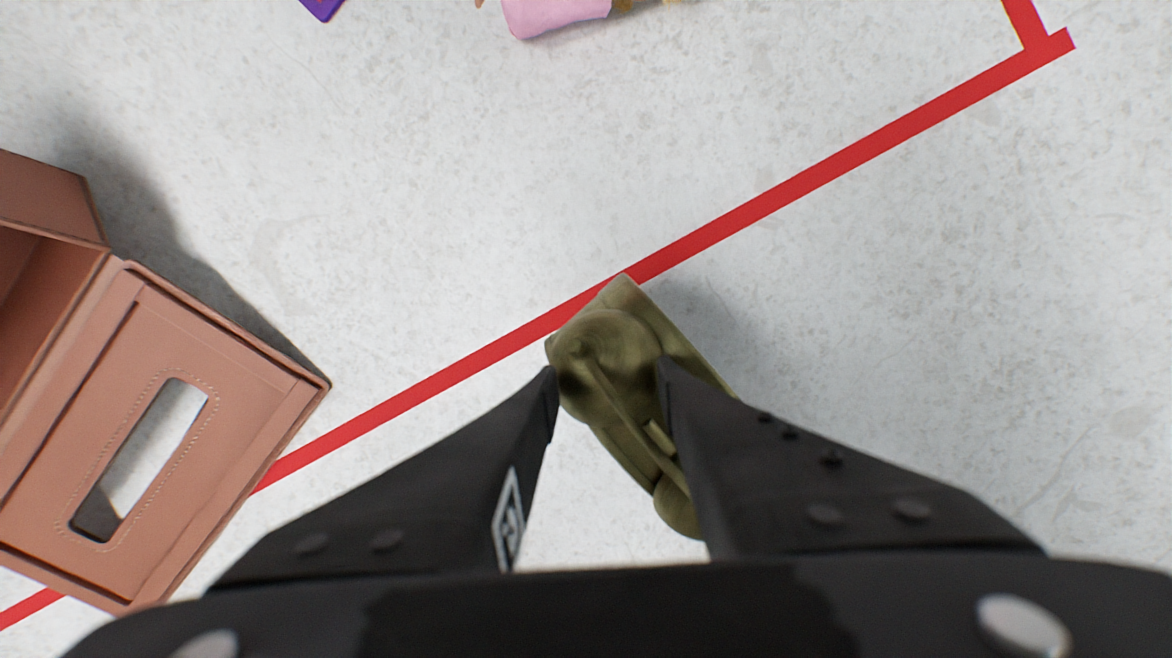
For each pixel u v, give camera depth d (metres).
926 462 0.286
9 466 0.300
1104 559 0.051
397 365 0.311
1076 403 0.275
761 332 0.287
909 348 0.280
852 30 0.263
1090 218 0.263
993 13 0.256
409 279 0.303
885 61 0.263
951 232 0.270
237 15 0.294
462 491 0.085
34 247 0.319
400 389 0.313
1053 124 0.259
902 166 0.269
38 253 0.316
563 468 0.308
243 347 0.295
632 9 0.272
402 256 0.302
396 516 0.078
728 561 0.053
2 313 0.323
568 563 0.316
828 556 0.052
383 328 0.309
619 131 0.281
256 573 0.068
